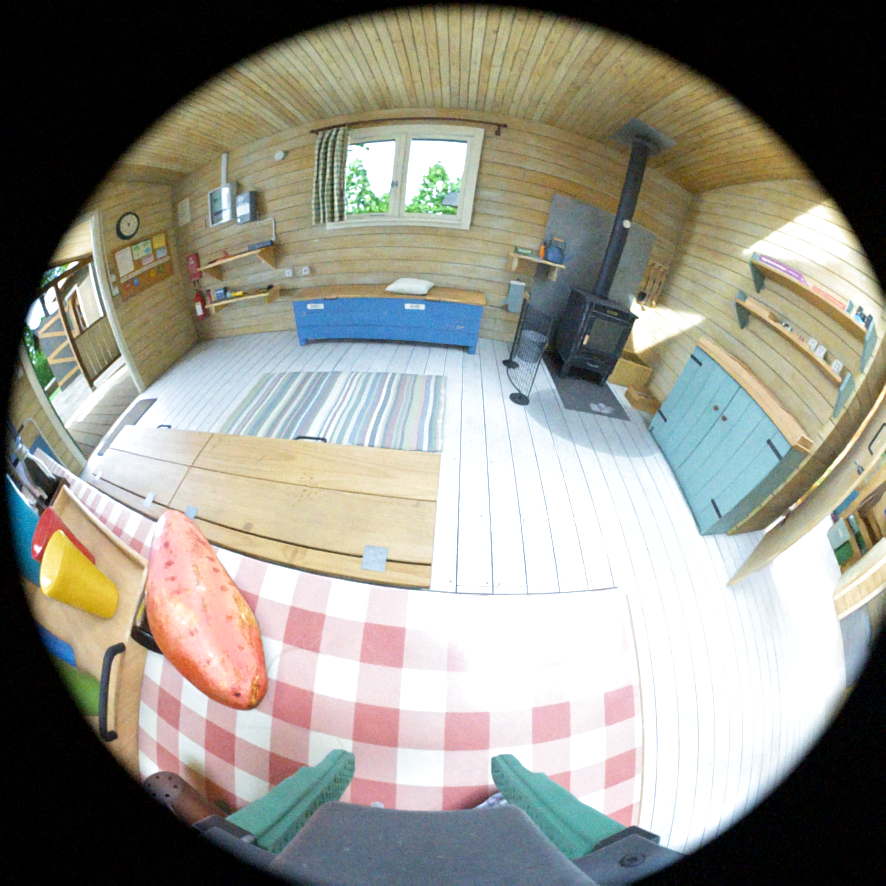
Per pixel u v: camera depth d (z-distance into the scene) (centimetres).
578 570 100.7
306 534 52.7
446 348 215.0
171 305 150.1
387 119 83.4
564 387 196.8
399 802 8.7
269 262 161.9
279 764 8.7
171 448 60.0
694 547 111.0
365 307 180.6
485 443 143.9
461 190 141.6
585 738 13.1
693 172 70.7
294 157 97.5
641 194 117.3
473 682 16.8
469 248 177.4
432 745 12.8
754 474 82.3
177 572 11.2
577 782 10.0
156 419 123.5
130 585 12.6
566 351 193.6
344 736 12.2
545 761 11.9
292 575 20.4
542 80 41.6
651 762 40.9
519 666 17.9
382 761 11.3
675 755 39.7
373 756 11.5
